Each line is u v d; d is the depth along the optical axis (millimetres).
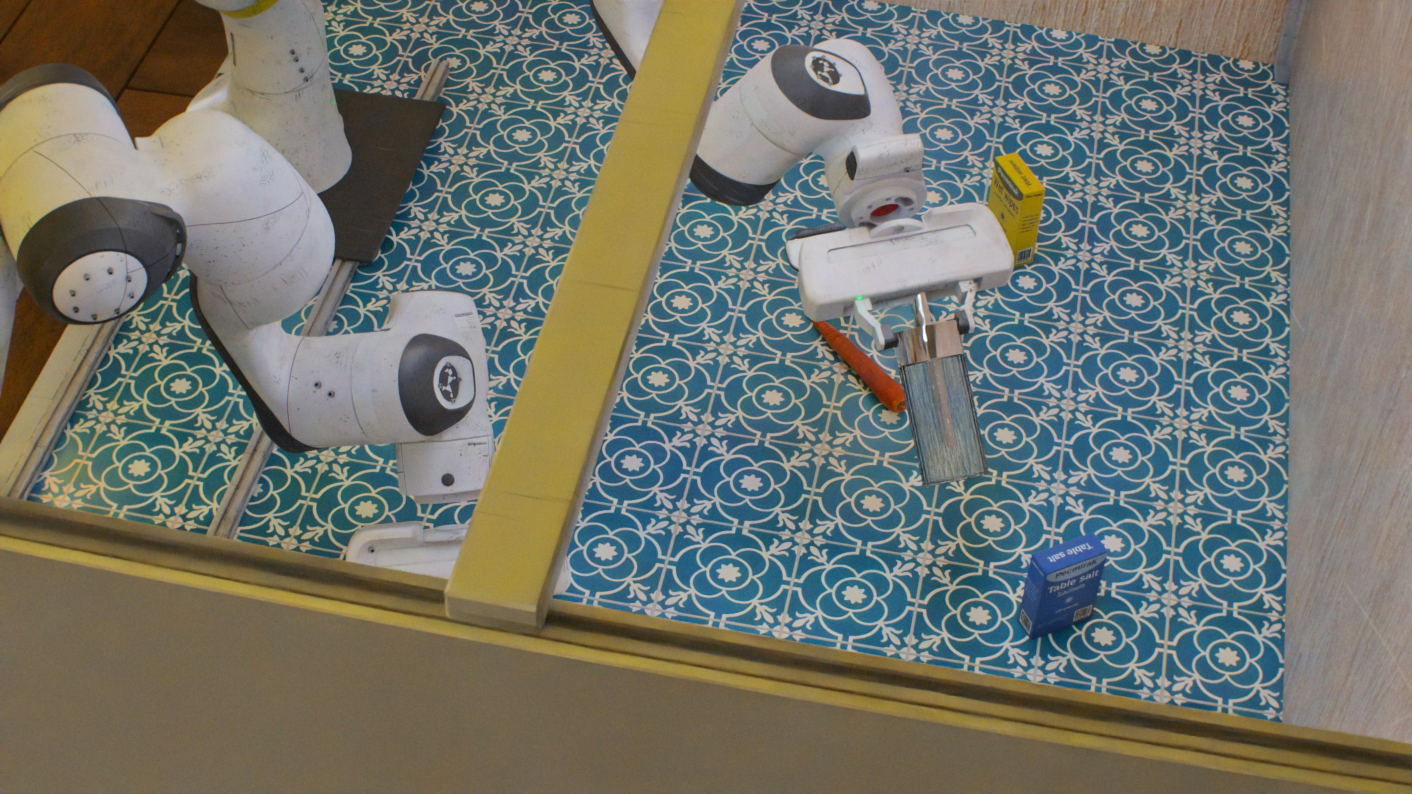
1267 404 2333
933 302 2432
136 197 1505
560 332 889
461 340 1905
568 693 810
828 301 1999
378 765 871
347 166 2524
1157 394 2340
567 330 890
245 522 2179
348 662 825
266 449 2226
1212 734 780
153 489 2206
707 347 2372
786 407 2311
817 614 2116
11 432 2261
